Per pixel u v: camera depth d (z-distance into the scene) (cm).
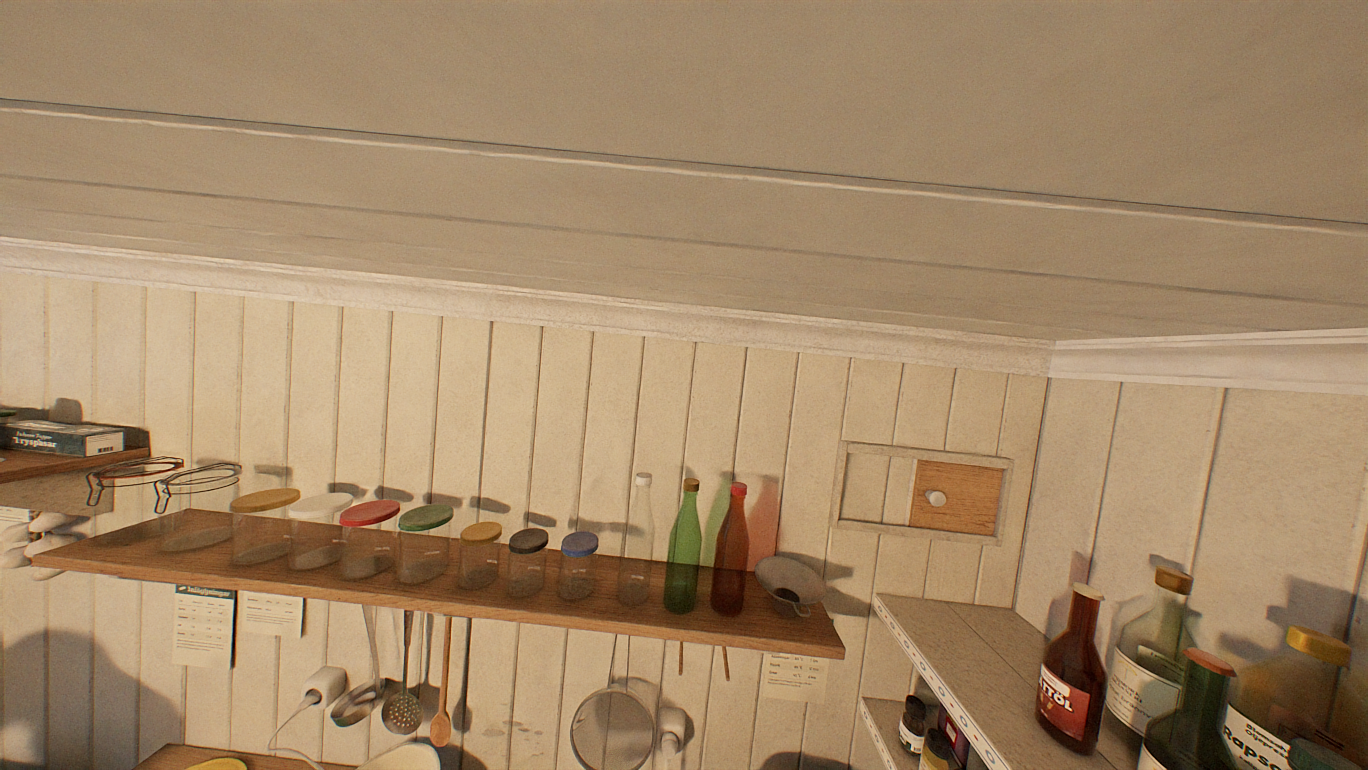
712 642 58.5
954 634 66.4
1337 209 16.5
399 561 68.3
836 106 13.2
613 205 24.4
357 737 81.5
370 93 15.2
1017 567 75.8
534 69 12.9
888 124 13.9
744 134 15.4
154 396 78.3
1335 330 37.5
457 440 77.2
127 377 78.1
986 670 58.7
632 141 16.7
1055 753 46.3
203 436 78.6
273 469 78.5
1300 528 42.0
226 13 11.8
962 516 73.9
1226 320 39.0
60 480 72.5
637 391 75.8
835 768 79.2
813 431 75.3
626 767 73.4
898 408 74.9
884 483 75.5
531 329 75.5
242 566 62.7
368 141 19.3
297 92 15.6
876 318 61.4
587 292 65.3
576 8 10.4
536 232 32.5
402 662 80.3
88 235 58.3
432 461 77.9
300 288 74.3
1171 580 47.0
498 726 80.5
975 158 15.4
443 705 75.3
